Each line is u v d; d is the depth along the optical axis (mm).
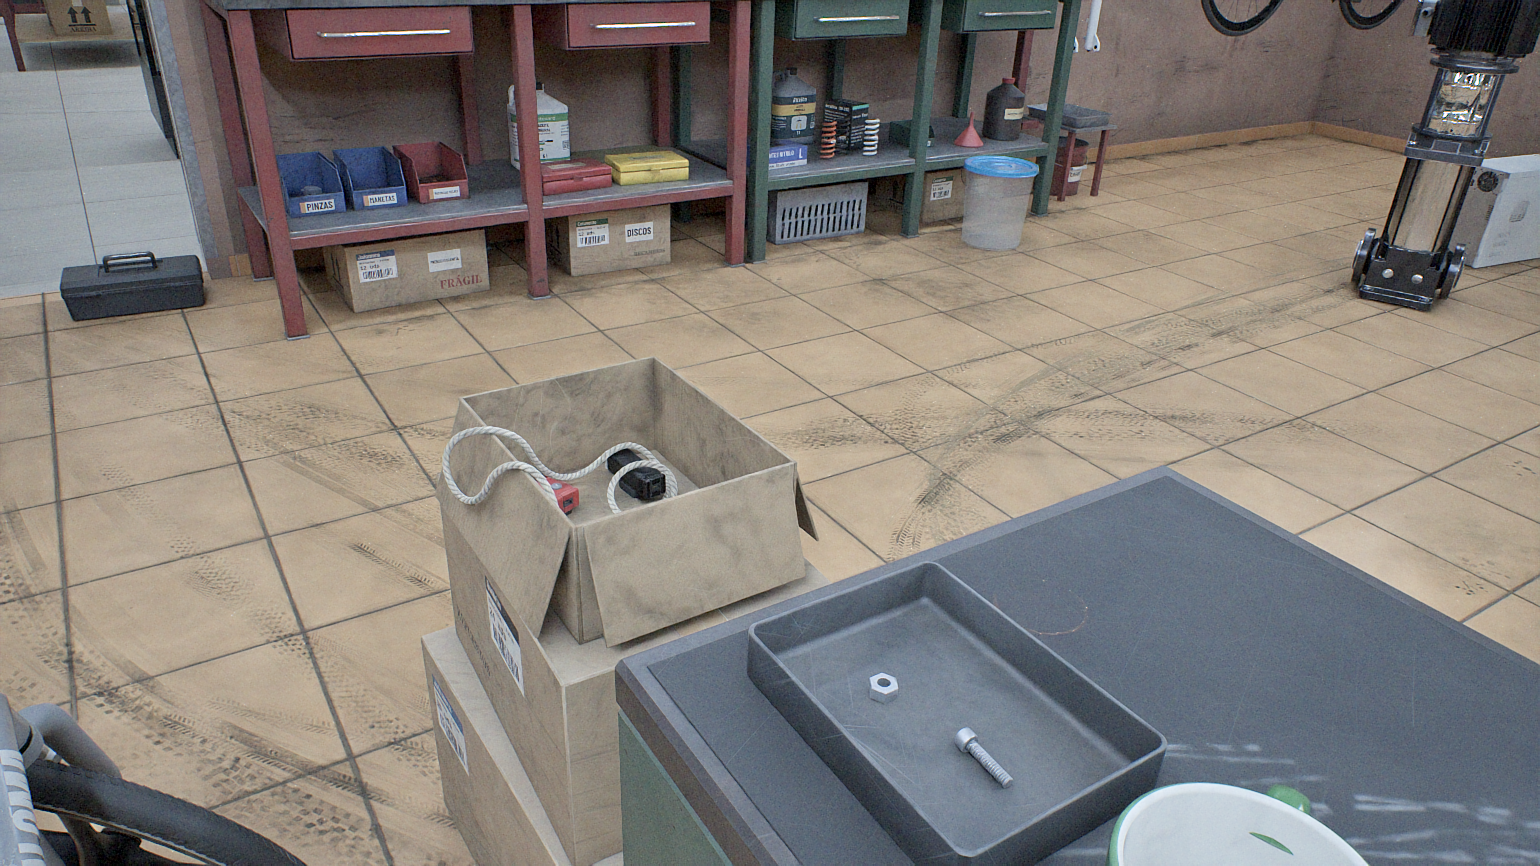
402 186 3030
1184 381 2898
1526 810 459
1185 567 616
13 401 2518
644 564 951
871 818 440
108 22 6549
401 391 2649
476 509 1067
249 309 3096
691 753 471
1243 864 346
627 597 944
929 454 2462
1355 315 3426
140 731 1583
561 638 979
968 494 2305
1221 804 339
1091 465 2446
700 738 479
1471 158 3280
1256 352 3107
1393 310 3490
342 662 1738
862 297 3393
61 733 928
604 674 942
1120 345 3114
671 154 3490
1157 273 3733
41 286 3195
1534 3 3061
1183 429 2633
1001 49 4661
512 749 1176
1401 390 2901
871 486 2319
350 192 2994
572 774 975
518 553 986
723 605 999
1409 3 5587
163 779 1502
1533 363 3117
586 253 3446
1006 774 454
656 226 3531
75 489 2180
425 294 3202
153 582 1910
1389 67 5742
